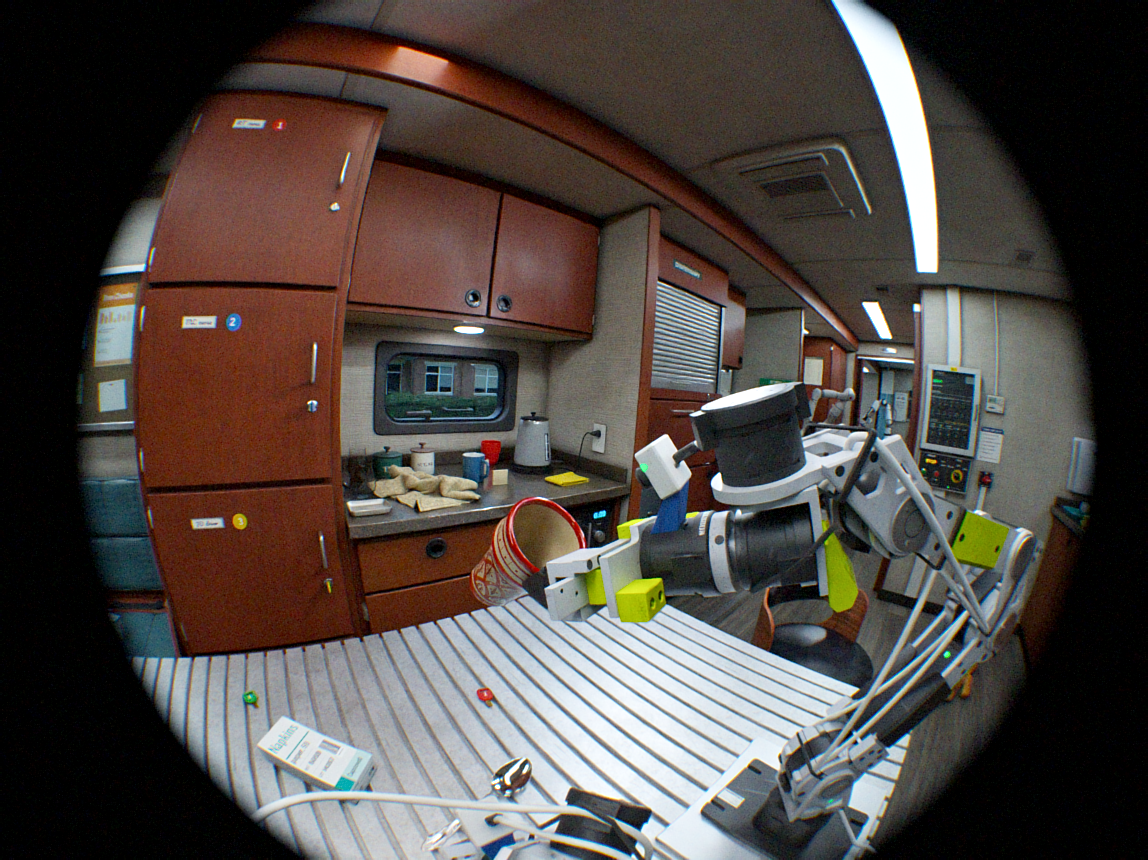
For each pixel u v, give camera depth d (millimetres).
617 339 1529
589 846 144
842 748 224
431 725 450
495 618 786
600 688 590
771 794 278
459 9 499
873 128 718
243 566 655
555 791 363
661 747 448
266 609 693
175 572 522
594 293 1581
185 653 588
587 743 456
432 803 143
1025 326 1250
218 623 596
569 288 1491
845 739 247
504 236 1265
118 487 631
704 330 2025
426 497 1107
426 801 143
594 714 520
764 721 482
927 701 202
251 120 474
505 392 1778
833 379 3669
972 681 1019
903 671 241
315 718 399
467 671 594
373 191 932
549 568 239
